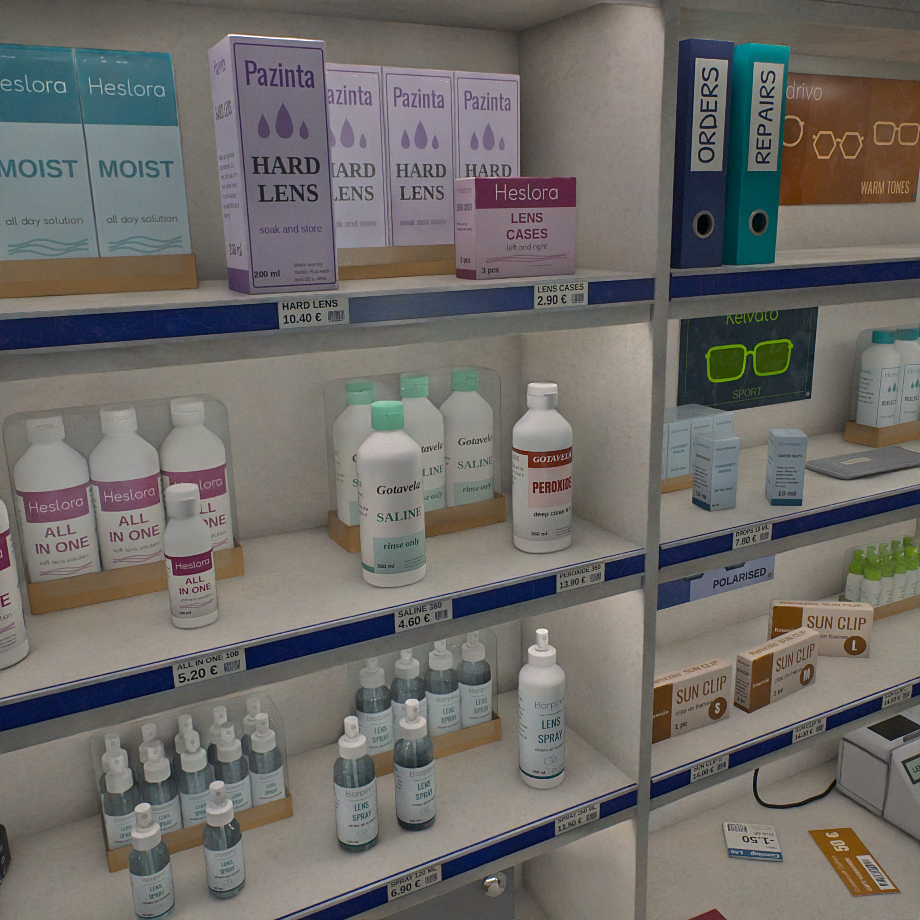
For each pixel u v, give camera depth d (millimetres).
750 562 1375
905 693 1216
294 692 1062
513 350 1098
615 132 886
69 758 954
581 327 843
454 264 917
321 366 988
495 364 1091
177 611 772
